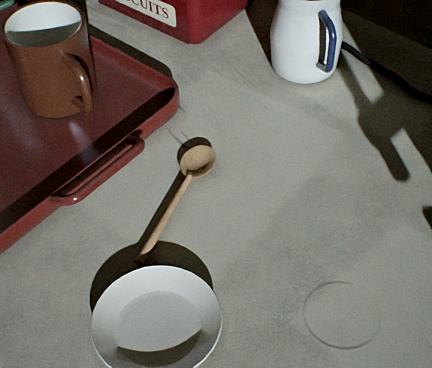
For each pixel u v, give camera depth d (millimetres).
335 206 629
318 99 726
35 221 614
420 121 699
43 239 614
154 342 538
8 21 674
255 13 833
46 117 709
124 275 565
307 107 718
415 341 536
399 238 602
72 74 675
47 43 725
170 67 769
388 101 721
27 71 663
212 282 578
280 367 525
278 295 567
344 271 581
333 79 747
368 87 736
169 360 527
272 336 543
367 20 817
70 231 619
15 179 656
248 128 700
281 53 720
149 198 642
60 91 681
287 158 671
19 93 740
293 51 707
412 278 574
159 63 774
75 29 705
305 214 623
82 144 685
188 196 642
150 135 698
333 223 616
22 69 665
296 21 687
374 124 698
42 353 539
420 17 822
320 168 660
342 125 699
